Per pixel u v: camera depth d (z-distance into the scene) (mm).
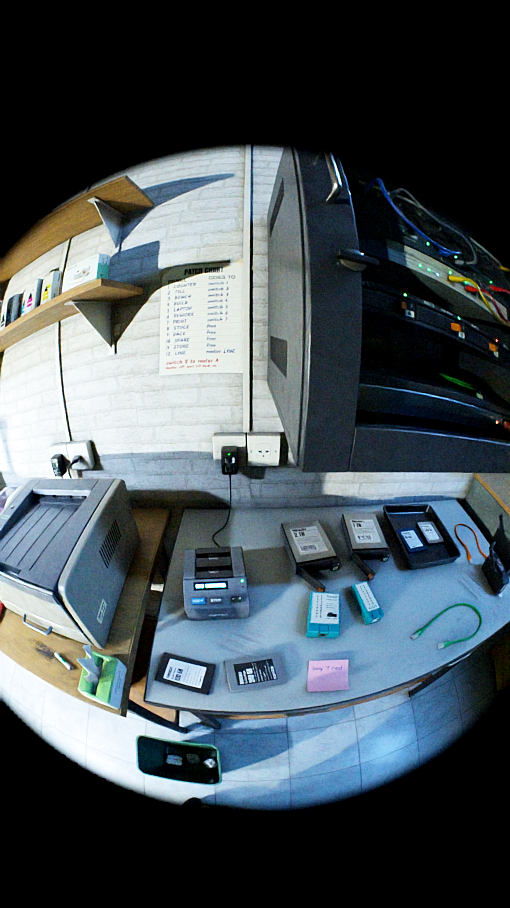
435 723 523
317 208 138
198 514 815
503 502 617
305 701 343
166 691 353
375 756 484
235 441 717
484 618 395
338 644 448
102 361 615
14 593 335
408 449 266
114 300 504
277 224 290
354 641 449
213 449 727
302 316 220
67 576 346
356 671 386
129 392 667
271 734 713
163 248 465
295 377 278
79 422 698
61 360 594
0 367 551
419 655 380
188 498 835
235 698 354
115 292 413
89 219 296
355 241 157
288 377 325
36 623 391
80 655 375
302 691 363
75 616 347
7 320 372
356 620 494
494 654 684
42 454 741
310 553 641
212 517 804
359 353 218
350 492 838
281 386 395
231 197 379
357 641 448
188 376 657
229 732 722
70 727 502
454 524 732
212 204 392
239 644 461
